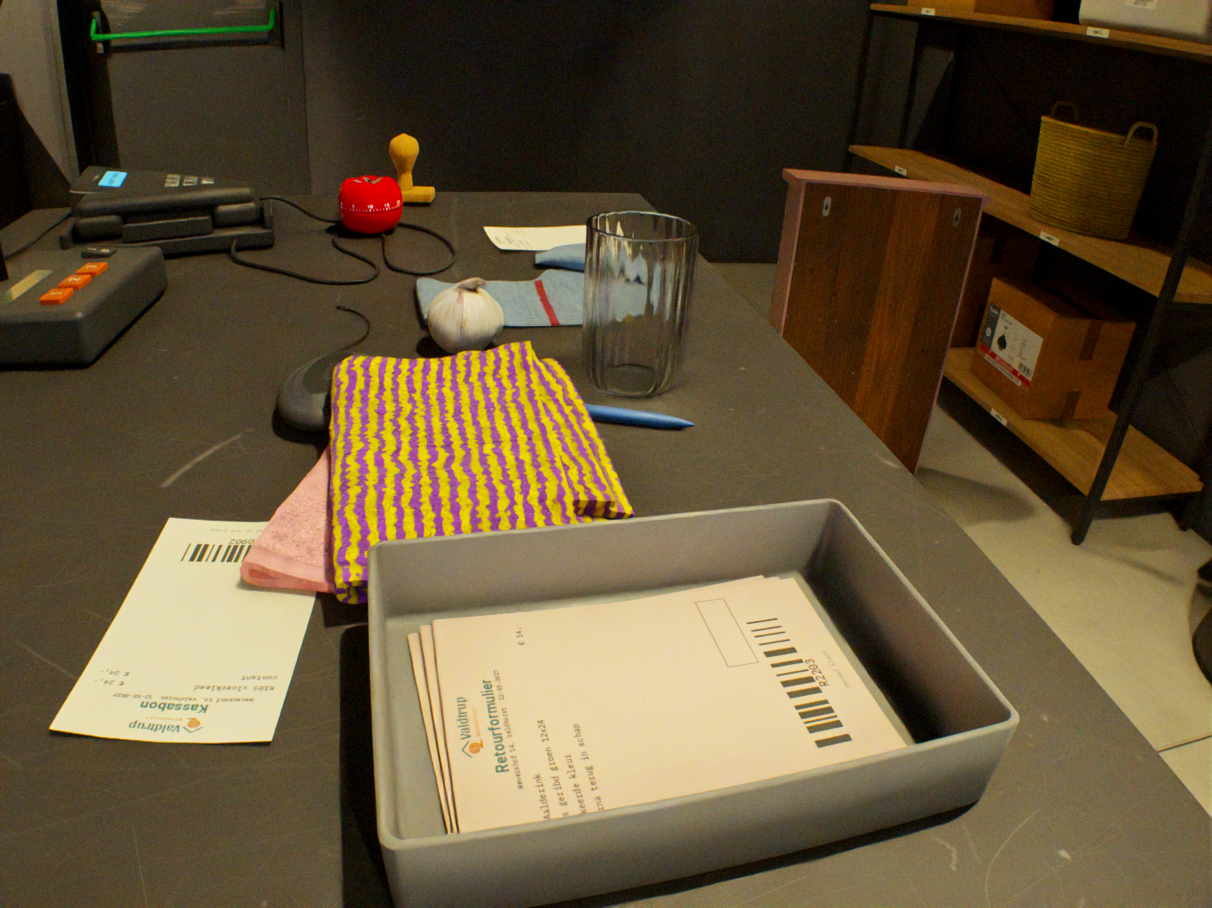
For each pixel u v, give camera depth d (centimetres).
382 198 74.8
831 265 193.2
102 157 328.2
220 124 334.1
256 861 22.1
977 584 36.1
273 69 327.9
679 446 45.4
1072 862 23.4
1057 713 29.2
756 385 53.0
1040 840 24.2
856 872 23.3
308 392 43.3
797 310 198.2
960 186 195.3
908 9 258.4
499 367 43.7
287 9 300.2
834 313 199.7
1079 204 206.9
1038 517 214.1
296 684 28.4
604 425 46.9
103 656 28.3
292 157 330.2
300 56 310.4
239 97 330.4
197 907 20.5
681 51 341.5
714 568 34.1
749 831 22.3
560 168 357.4
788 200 192.4
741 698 28.3
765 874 23.1
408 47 318.4
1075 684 30.6
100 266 53.8
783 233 196.6
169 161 336.5
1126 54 220.7
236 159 343.2
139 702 26.7
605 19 328.6
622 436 45.9
